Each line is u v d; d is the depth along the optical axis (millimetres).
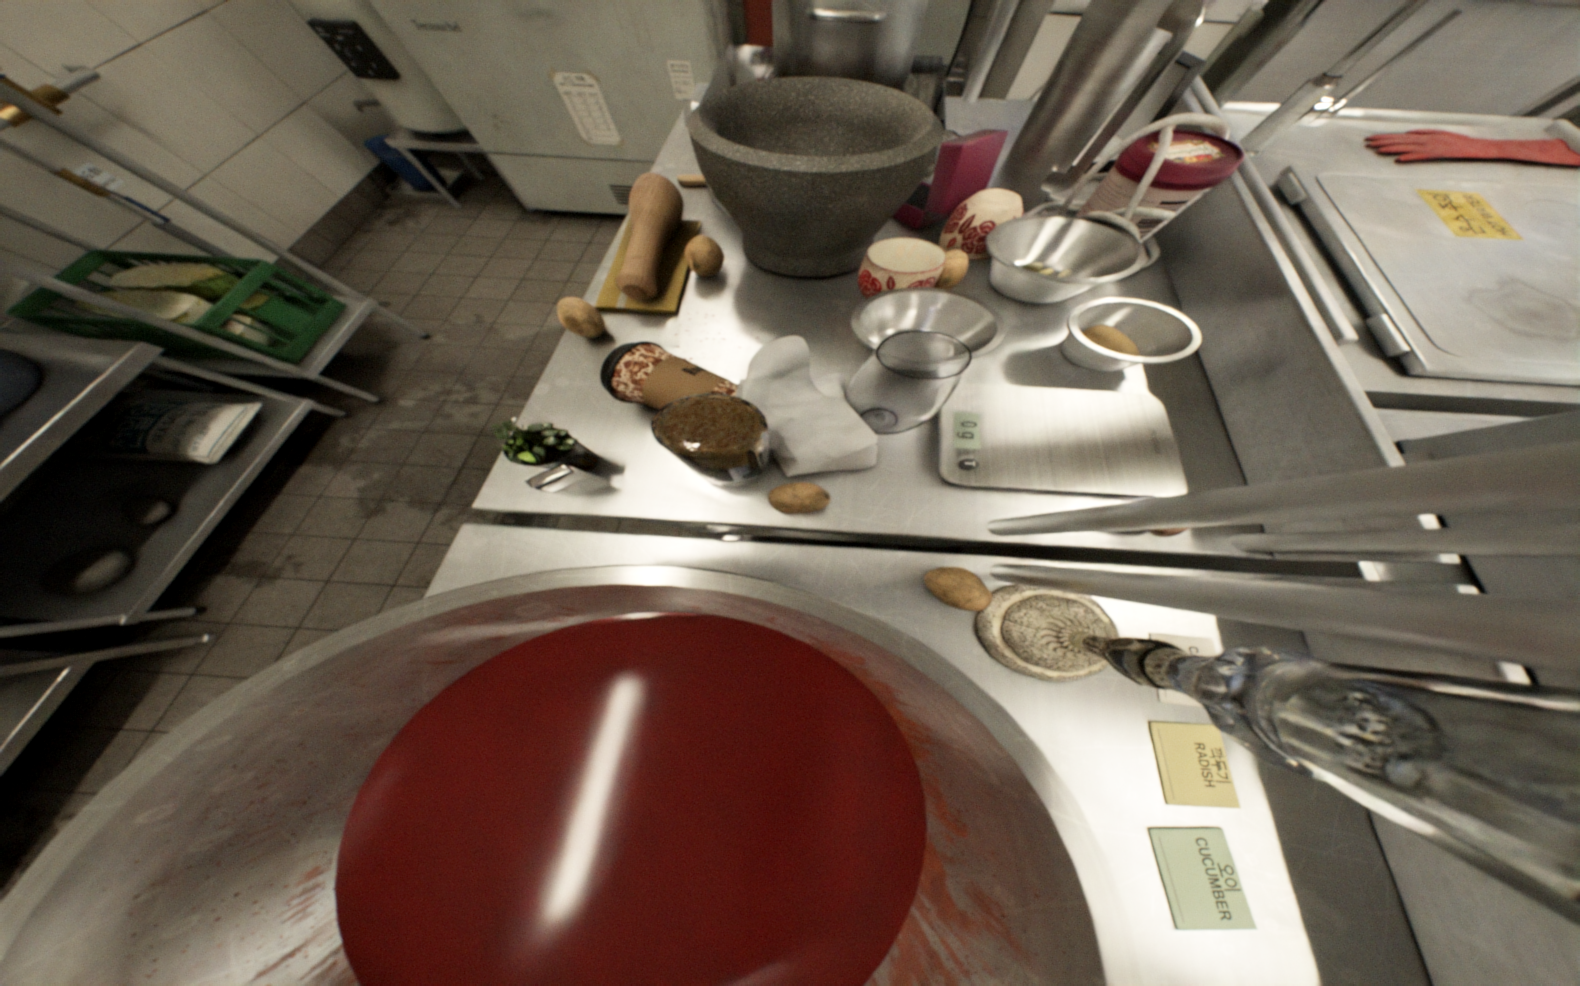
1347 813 234
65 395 785
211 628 1003
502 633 198
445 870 175
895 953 165
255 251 1379
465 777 189
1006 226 379
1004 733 147
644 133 1321
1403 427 364
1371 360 385
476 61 1147
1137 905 215
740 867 178
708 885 175
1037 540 301
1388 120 582
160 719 919
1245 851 225
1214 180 337
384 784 188
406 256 1597
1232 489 140
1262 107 577
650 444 330
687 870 177
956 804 174
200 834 149
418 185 1694
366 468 1197
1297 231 469
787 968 164
